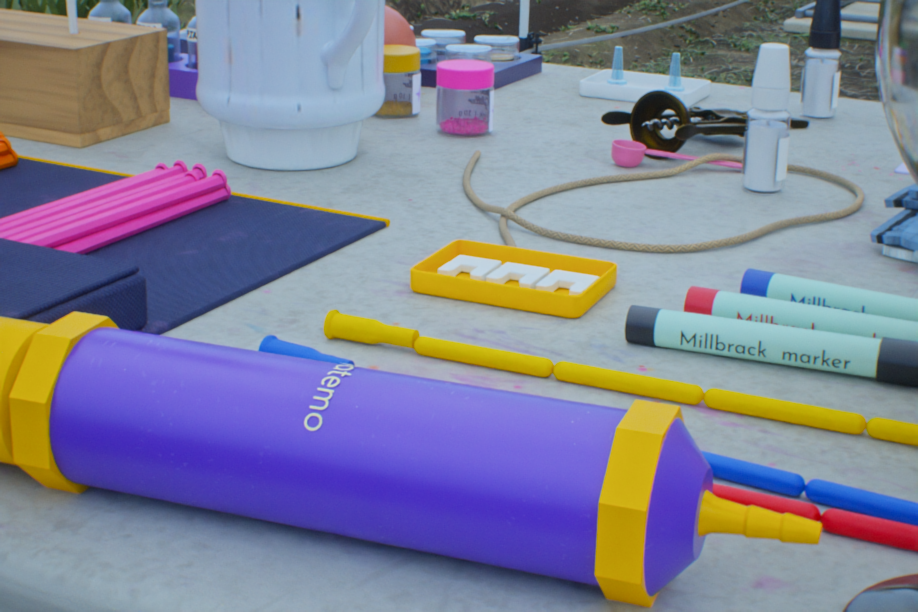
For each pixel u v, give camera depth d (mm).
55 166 817
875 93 4767
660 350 589
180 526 449
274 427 424
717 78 4912
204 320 610
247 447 425
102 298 566
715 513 403
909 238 683
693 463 402
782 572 430
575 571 404
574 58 4887
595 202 783
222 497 435
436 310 627
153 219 712
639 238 726
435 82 1041
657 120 863
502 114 970
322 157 830
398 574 425
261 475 425
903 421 530
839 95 4746
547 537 400
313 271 671
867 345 560
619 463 394
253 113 804
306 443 420
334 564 429
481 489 404
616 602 413
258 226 722
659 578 401
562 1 5942
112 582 420
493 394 421
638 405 413
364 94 822
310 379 431
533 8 5733
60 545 436
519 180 821
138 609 413
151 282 643
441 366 570
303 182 808
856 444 512
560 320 618
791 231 742
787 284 627
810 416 521
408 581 421
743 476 478
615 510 390
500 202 780
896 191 815
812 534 397
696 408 537
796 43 5579
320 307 627
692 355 585
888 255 706
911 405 544
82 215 687
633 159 845
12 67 874
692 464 401
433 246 708
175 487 440
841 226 751
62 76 858
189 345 451
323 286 652
